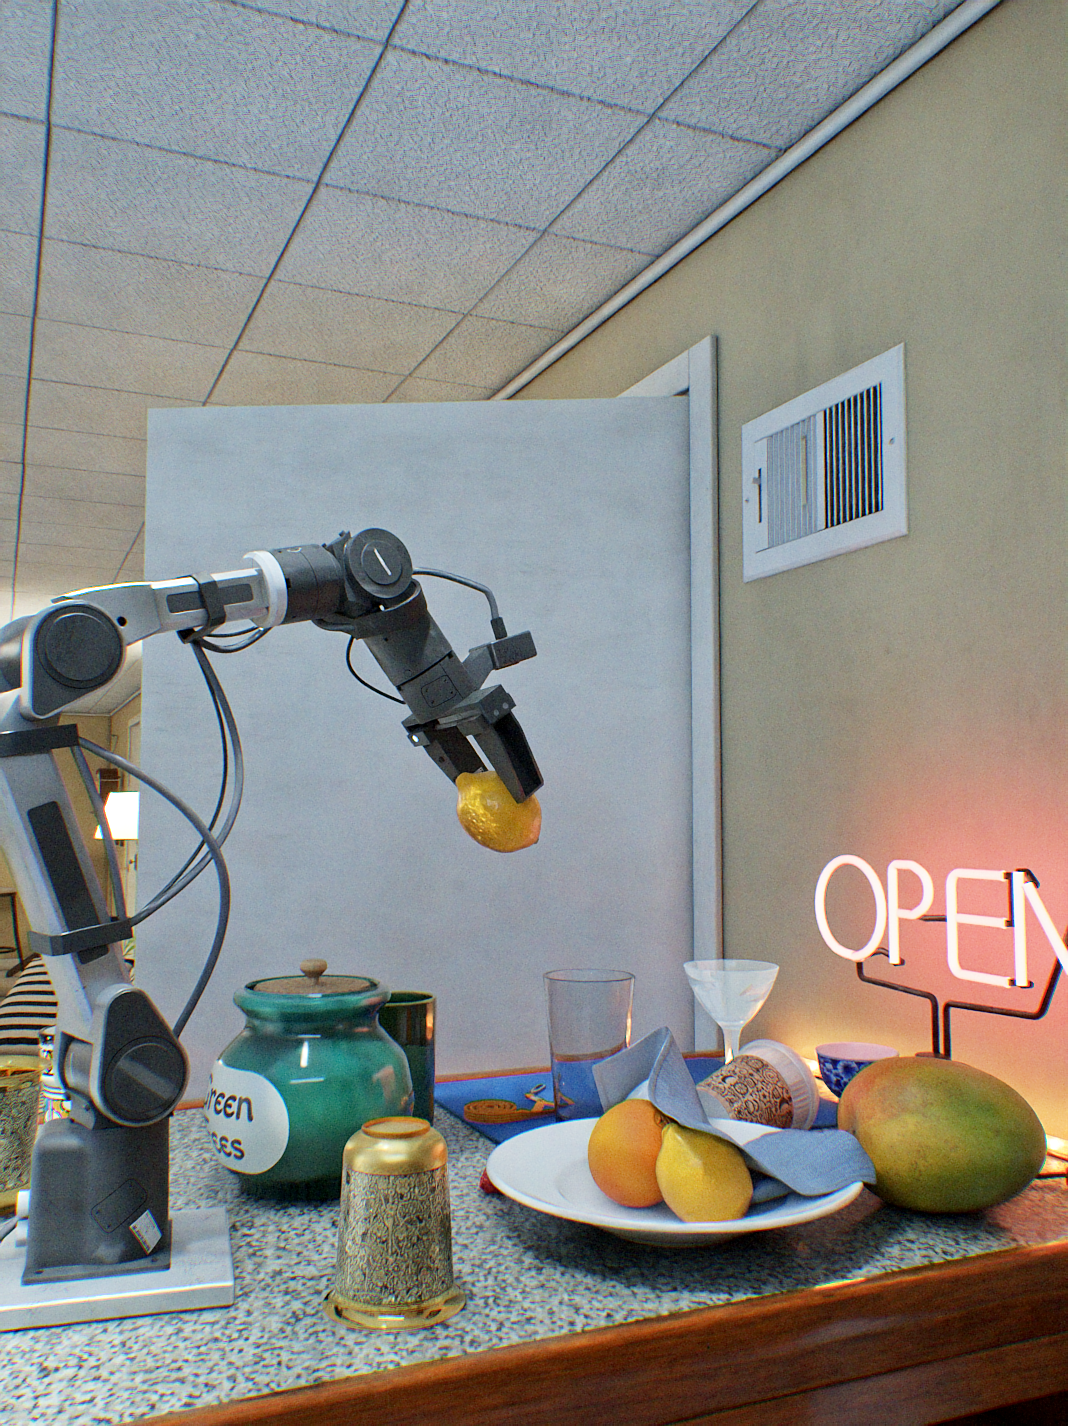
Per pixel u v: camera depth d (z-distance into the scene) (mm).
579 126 1474
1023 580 1172
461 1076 1397
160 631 843
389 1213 741
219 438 1794
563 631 1737
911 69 1327
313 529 1774
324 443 1782
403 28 1291
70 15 1274
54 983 814
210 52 1333
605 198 1646
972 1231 902
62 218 1708
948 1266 824
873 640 1370
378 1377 662
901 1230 903
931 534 1289
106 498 3244
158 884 1754
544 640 1738
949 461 1268
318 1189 962
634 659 1727
